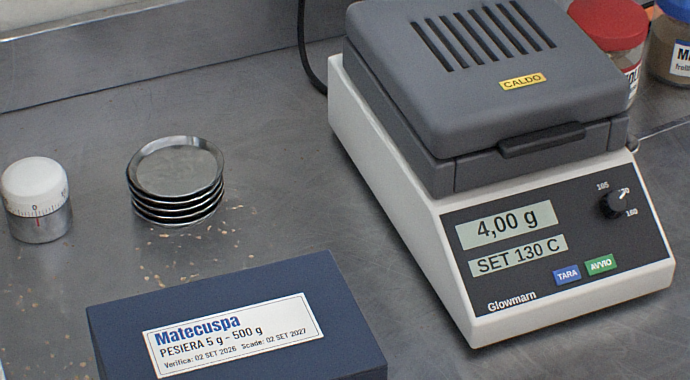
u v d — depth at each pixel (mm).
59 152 1285
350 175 1261
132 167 1206
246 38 1394
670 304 1129
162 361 971
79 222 1206
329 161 1277
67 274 1153
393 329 1107
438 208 1090
